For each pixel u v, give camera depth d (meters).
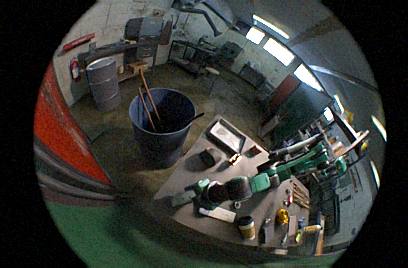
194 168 0.394
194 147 0.448
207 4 1.277
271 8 0.832
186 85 2.179
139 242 0.173
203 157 0.419
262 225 0.342
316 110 1.126
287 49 2.893
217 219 0.308
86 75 0.672
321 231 0.379
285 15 0.786
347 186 1.258
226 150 0.513
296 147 0.189
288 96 2.369
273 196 0.466
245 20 2.681
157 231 0.378
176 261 0.173
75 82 0.489
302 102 1.622
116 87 0.976
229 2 1.425
